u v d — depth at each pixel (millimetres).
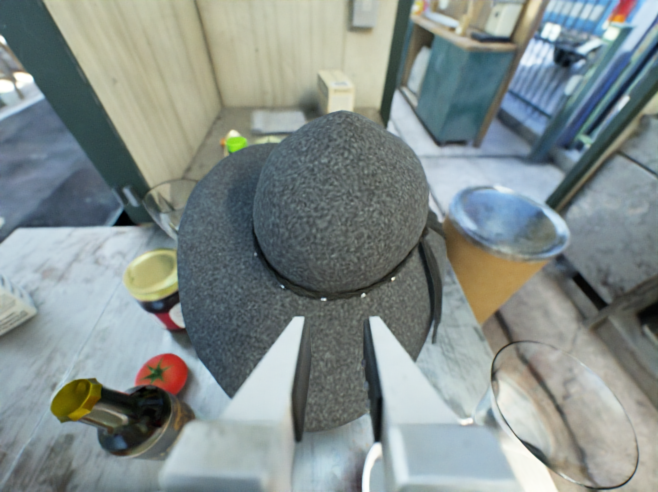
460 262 1044
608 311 1303
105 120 407
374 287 209
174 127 662
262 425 55
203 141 826
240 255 229
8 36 327
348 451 311
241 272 222
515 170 2477
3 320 387
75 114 398
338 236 166
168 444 247
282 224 172
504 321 1420
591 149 1275
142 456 230
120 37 478
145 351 385
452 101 2426
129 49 502
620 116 1153
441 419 58
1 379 355
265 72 947
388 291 224
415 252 250
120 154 449
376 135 183
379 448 239
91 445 310
